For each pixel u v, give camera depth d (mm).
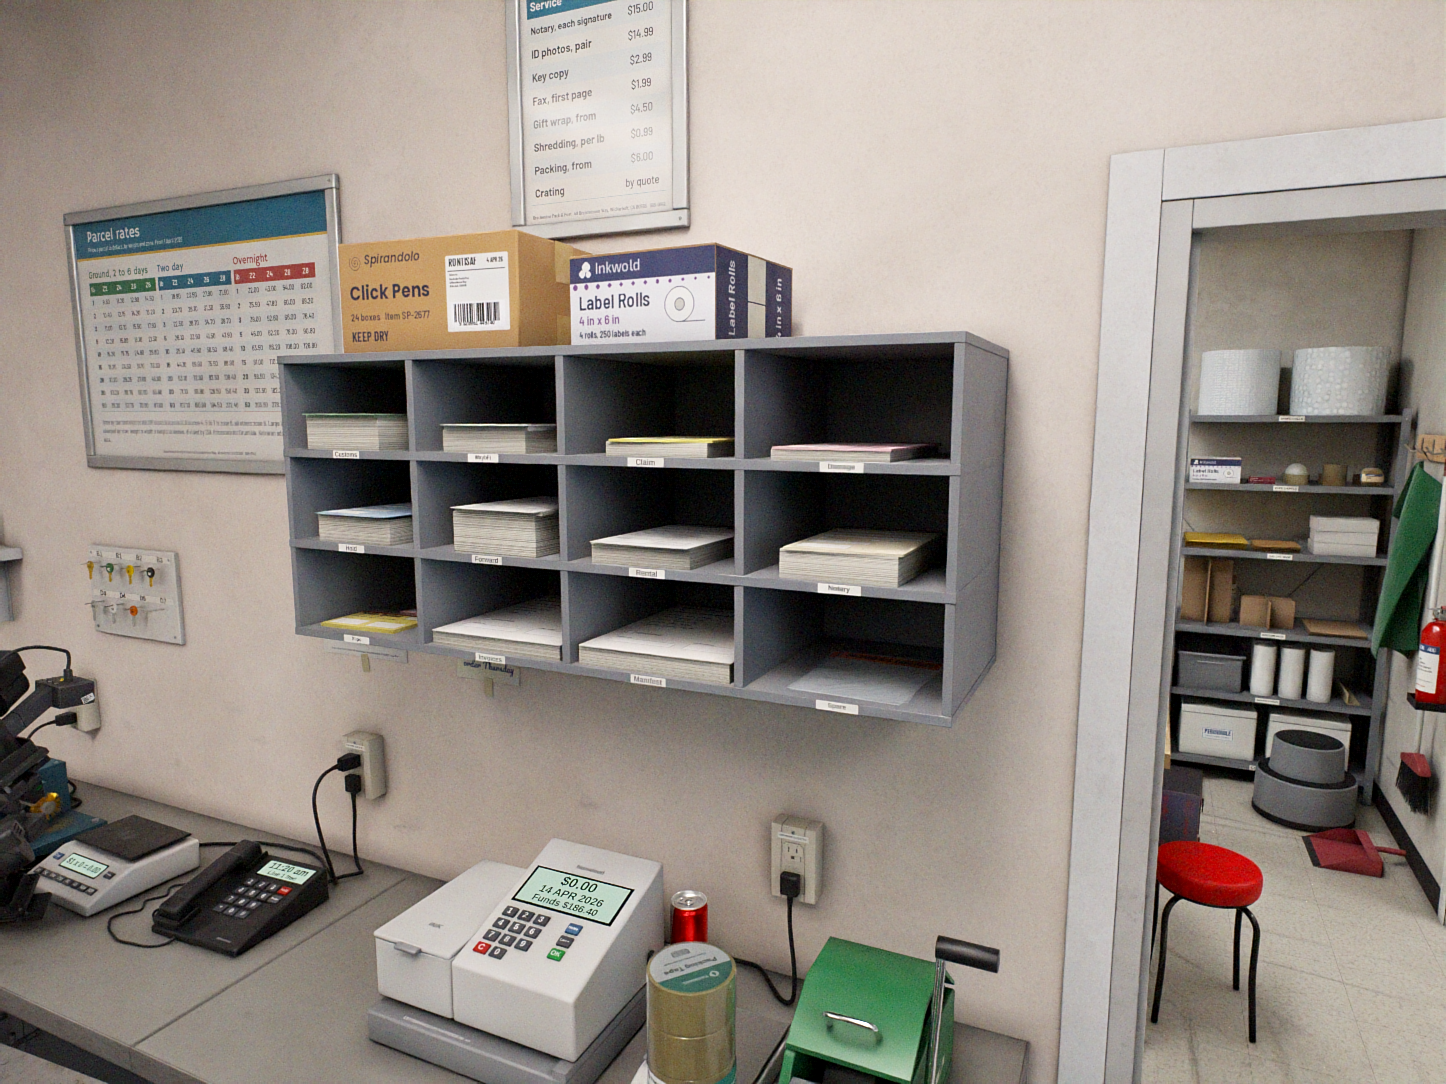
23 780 1226
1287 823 4007
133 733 2108
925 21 1186
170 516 1953
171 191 1824
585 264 1157
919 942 1353
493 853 1686
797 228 1293
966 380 945
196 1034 1312
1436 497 3590
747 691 1082
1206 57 1061
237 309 1781
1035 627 1224
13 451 2167
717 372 1367
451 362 1294
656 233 1386
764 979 1442
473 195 1519
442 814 1728
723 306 1092
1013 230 1173
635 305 1128
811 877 1373
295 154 1673
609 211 1410
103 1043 1312
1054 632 1215
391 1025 1271
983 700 1267
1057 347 1169
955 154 1191
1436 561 3397
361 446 1302
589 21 1383
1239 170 1056
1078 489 1180
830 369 1292
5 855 1499
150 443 1943
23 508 2179
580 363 1168
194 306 1831
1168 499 1133
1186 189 1080
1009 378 1198
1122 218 1113
